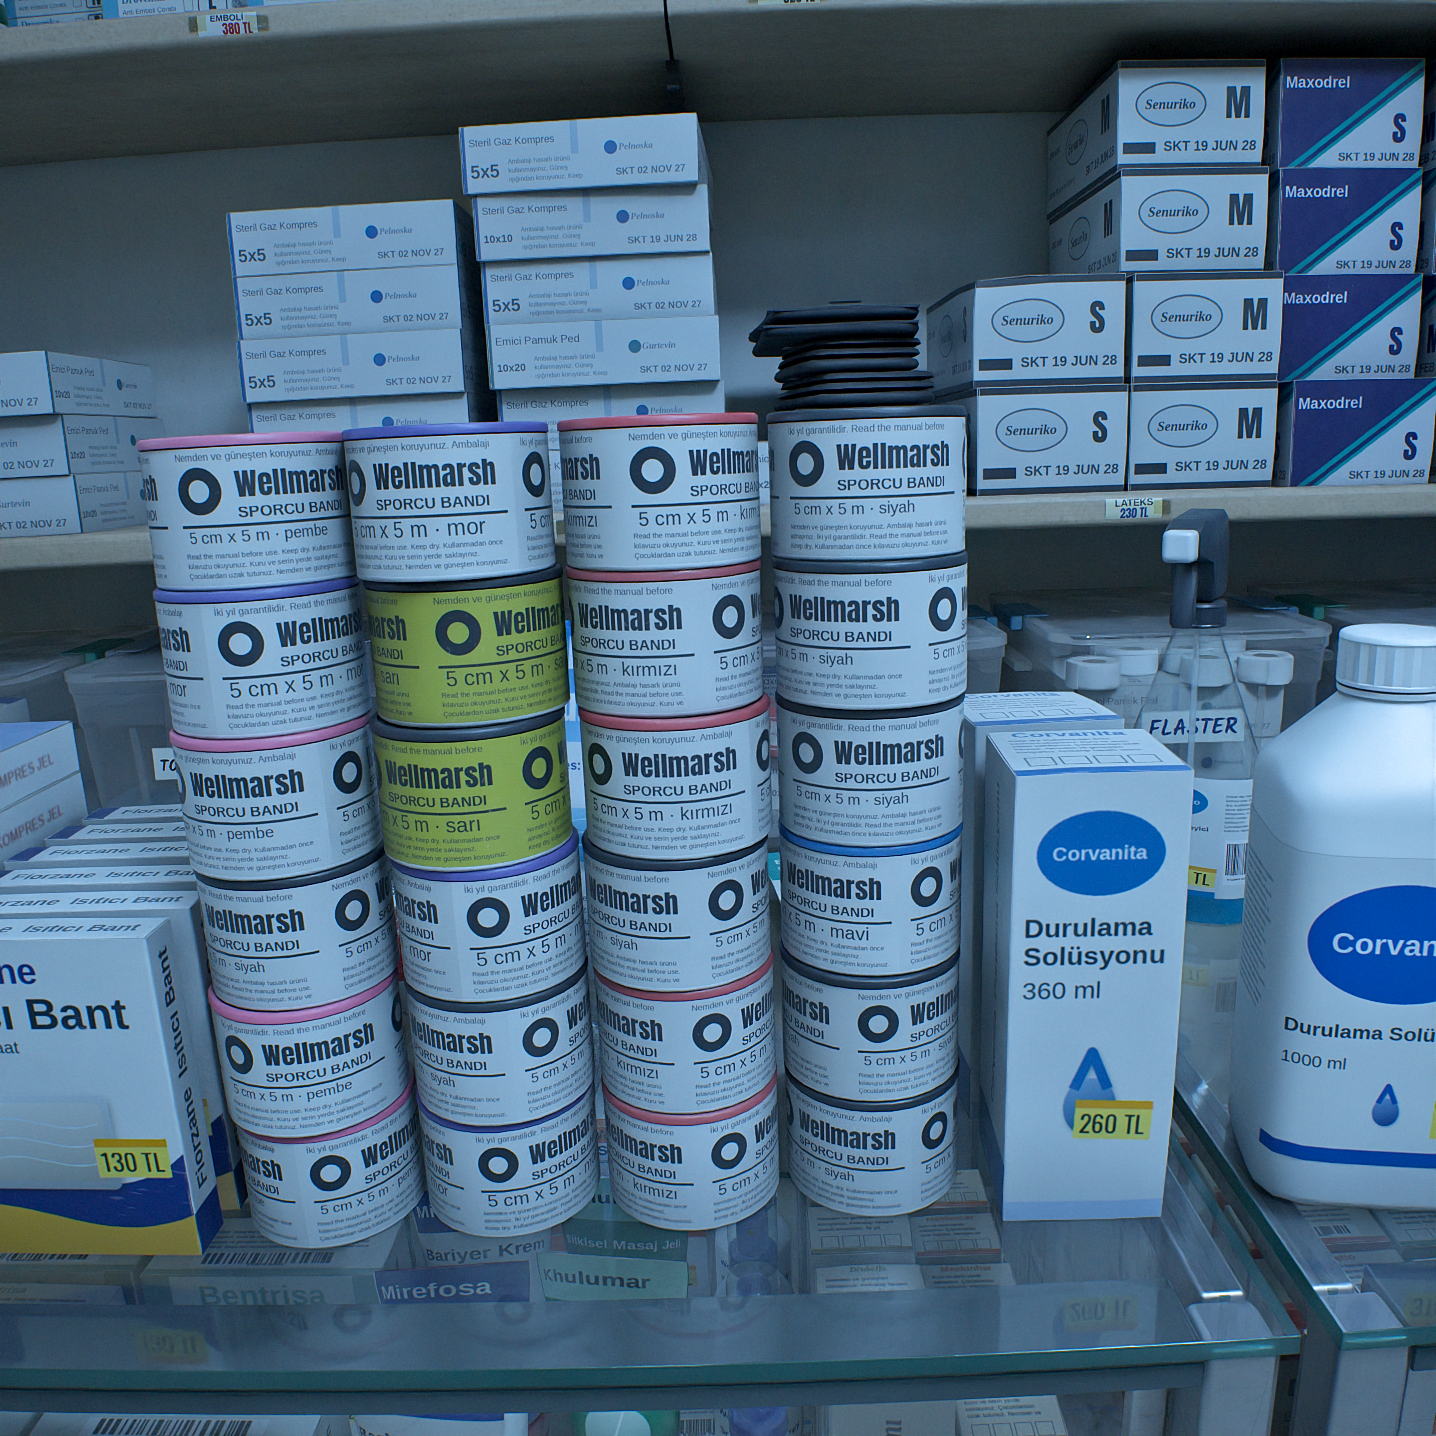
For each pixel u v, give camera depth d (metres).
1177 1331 0.403
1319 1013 0.433
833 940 0.441
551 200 0.979
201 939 0.456
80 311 1.302
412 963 0.438
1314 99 0.996
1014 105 1.215
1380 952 0.422
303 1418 0.509
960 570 0.418
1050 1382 0.396
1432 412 1.009
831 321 1.020
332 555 0.413
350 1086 0.442
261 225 0.993
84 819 0.568
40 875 0.488
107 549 1.023
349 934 0.434
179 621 0.399
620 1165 0.466
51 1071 0.432
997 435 1.013
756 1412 0.509
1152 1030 0.433
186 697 0.406
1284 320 1.024
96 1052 0.430
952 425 0.405
